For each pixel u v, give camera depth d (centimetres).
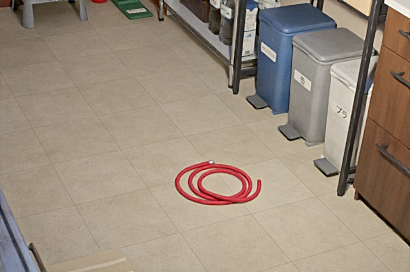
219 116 360.2
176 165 323.7
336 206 305.9
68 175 313.1
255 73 399.6
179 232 286.5
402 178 276.9
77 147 330.9
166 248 278.4
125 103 365.3
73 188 305.8
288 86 357.0
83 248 275.7
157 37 429.7
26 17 427.4
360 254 281.9
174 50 417.0
